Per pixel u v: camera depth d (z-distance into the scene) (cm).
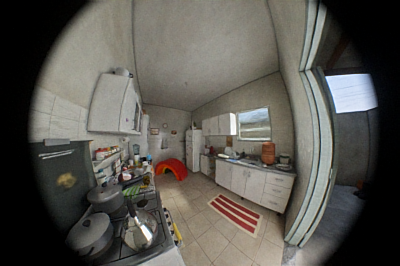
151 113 267.0
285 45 36.0
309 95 33.8
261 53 74.3
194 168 250.9
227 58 97.2
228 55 91.0
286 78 75.6
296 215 32.2
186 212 94.5
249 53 80.2
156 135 279.6
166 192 140.8
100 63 22.6
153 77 130.9
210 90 203.6
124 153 94.6
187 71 129.4
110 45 22.6
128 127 60.0
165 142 301.3
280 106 105.6
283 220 50.6
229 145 202.8
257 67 104.3
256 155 143.1
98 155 32.5
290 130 93.4
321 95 25.4
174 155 326.5
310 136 39.5
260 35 48.6
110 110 36.8
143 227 16.0
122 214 23.7
